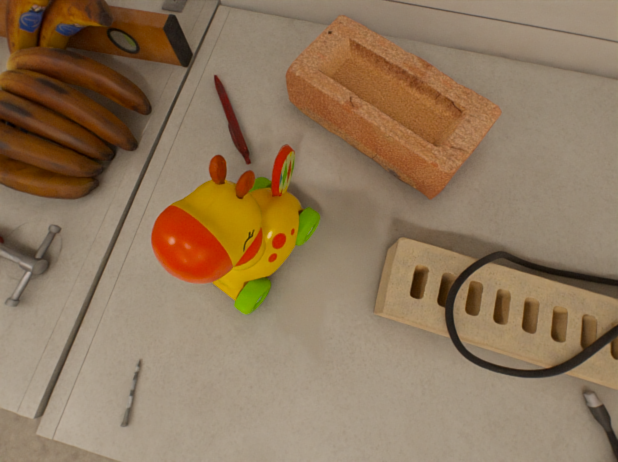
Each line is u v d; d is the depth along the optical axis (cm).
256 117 40.1
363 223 36.1
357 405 30.8
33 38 36.4
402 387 31.2
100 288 34.1
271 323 33.0
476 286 30.4
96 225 35.8
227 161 38.4
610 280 33.3
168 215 18.9
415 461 29.4
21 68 35.0
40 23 36.0
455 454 29.5
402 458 29.5
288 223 29.6
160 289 34.1
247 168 38.1
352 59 36.5
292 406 30.8
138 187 38.0
